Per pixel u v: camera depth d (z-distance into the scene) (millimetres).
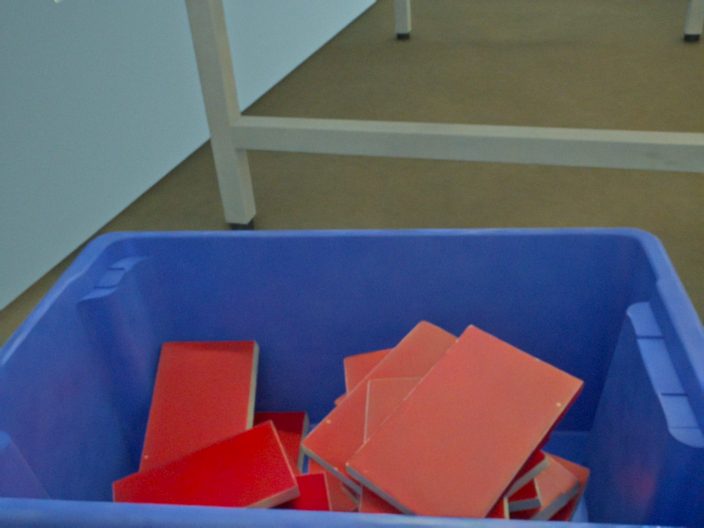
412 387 652
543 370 624
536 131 1168
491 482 557
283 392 921
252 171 1671
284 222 1446
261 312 873
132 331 828
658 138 1110
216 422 822
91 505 508
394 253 819
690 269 1203
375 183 1571
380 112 1945
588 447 807
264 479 723
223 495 715
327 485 809
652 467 597
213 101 1277
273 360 901
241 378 853
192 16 1203
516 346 852
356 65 2330
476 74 2165
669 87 1953
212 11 1192
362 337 872
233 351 875
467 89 2055
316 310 863
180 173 1691
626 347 692
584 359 849
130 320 825
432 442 591
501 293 825
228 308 876
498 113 1877
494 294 826
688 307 655
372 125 1242
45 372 720
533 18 2681
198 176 1669
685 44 2274
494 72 2169
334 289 848
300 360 897
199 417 826
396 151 1227
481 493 552
